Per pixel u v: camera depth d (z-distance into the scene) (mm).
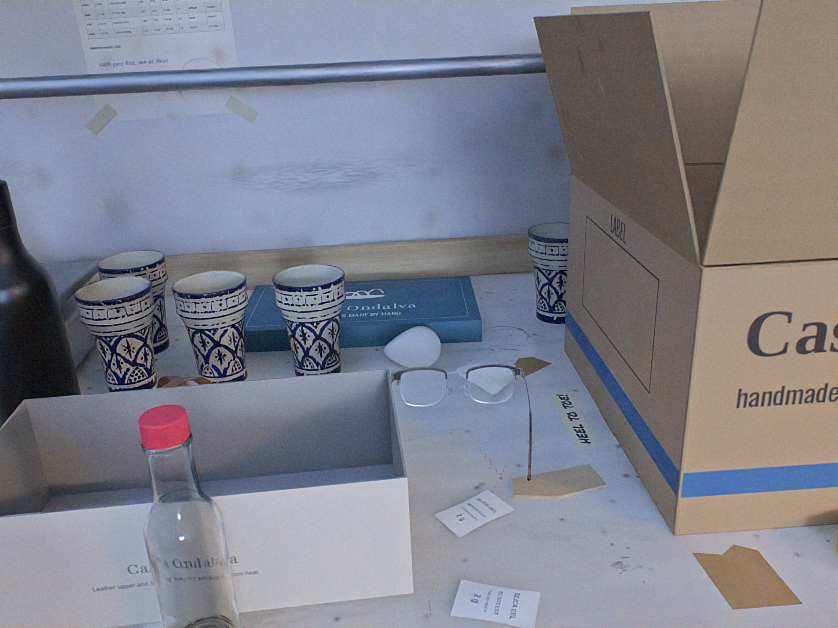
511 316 980
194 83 897
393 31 1037
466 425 720
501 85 1075
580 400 758
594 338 737
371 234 1142
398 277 1131
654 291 563
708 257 473
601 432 698
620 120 548
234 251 1112
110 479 635
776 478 540
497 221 1150
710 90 778
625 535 558
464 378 815
